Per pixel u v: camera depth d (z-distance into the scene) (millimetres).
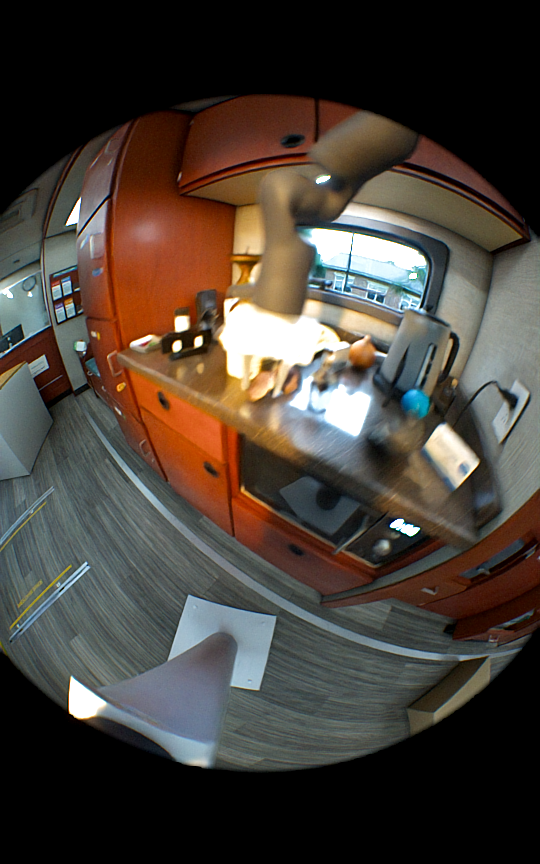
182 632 627
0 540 536
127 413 895
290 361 318
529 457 121
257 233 609
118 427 1592
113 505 1079
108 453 1375
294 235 163
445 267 326
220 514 813
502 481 178
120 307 493
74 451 1339
